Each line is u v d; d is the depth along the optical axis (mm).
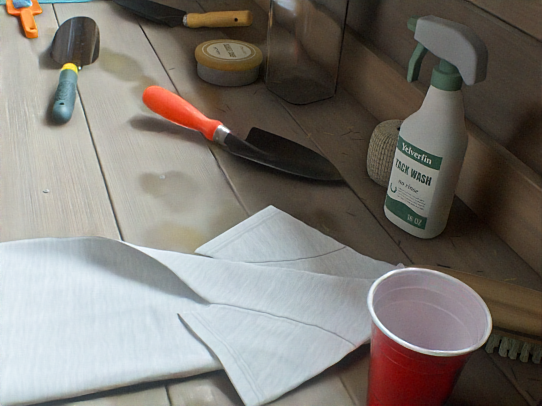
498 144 799
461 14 839
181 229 752
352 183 868
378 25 1034
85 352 577
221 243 729
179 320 621
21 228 728
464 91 855
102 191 802
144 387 563
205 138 936
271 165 853
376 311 533
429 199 742
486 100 817
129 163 861
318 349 595
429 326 558
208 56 1078
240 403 557
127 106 995
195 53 1094
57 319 608
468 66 663
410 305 553
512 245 773
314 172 862
